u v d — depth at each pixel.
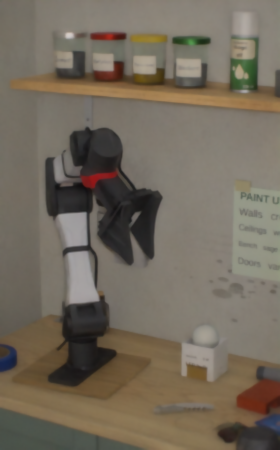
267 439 1.864
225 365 2.250
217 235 2.312
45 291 2.607
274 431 1.954
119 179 1.974
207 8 2.203
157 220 2.387
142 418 2.032
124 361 2.289
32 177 2.519
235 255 2.295
